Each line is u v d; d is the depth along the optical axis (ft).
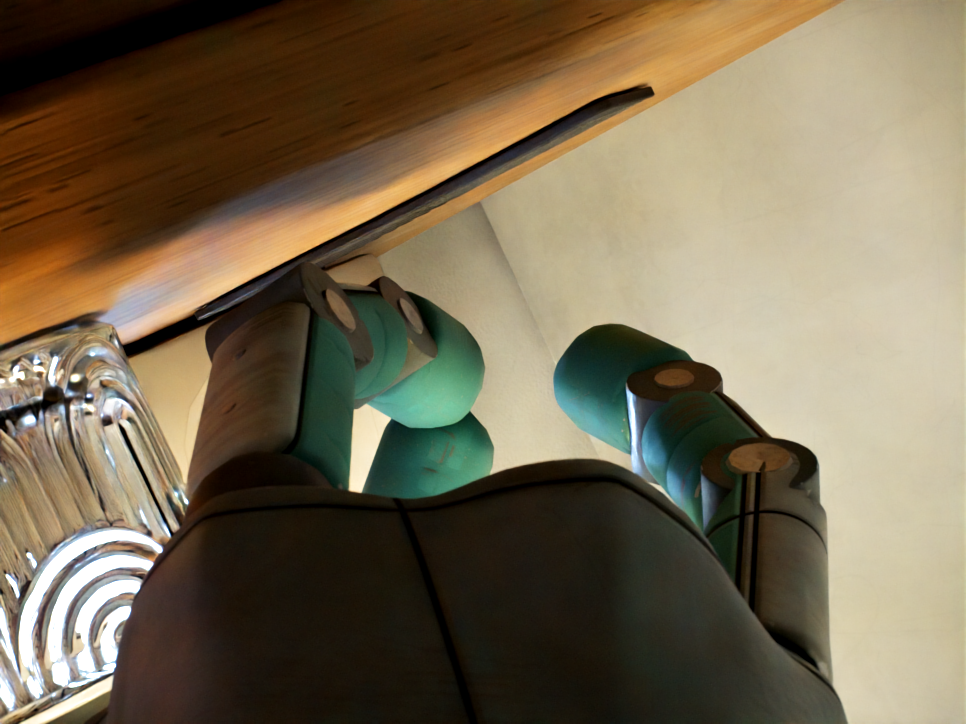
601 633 0.570
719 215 2.178
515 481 0.620
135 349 1.704
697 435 0.884
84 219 0.731
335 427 0.712
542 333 2.626
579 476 0.617
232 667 0.564
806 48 1.938
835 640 2.340
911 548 2.137
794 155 2.024
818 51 1.925
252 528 0.611
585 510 0.601
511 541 0.595
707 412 0.899
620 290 2.416
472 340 0.975
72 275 0.777
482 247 2.648
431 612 0.577
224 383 0.741
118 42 0.810
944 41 1.776
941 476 2.042
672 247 2.282
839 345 2.094
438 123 0.859
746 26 1.177
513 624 0.573
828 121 1.957
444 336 0.939
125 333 1.375
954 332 1.931
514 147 1.263
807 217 2.048
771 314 2.173
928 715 2.243
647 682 0.564
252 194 0.788
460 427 0.982
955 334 1.931
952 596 2.112
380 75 0.809
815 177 2.010
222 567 0.597
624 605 0.577
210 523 0.617
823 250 2.049
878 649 2.272
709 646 0.588
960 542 2.061
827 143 1.972
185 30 0.850
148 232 0.754
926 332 1.966
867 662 2.302
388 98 0.809
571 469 0.622
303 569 0.592
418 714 0.547
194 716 0.559
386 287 0.913
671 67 1.237
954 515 2.051
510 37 0.846
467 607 0.578
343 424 0.724
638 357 0.962
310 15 0.797
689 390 0.930
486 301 2.635
